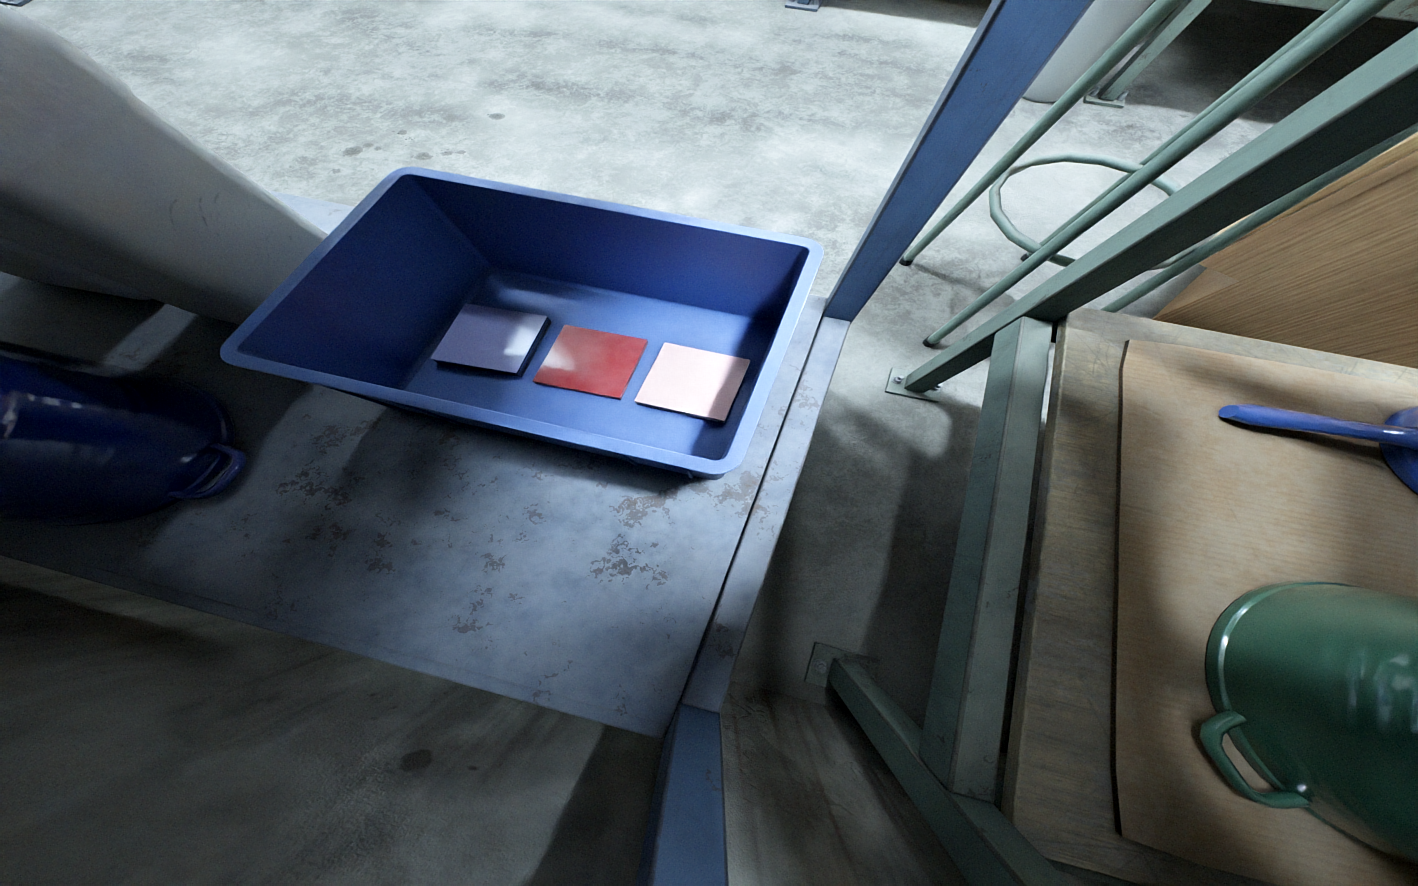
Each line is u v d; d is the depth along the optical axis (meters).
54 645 0.267
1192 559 0.279
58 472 0.252
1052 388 0.338
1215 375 0.330
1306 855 0.223
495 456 0.334
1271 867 0.222
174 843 0.169
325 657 0.325
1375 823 0.196
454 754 0.254
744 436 0.217
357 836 0.189
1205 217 0.242
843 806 0.292
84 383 0.271
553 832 0.215
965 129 0.196
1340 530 0.287
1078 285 0.319
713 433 0.338
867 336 0.636
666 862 0.154
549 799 0.237
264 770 0.212
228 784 0.200
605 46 0.897
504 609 0.293
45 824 0.165
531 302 0.384
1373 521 0.289
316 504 0.318
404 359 0.344
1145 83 0.868
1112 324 0.351
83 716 0.219
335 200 0.727
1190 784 0.234
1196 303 0.595
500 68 0.866
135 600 0.343
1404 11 0.636
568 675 0.279
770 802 0.278
